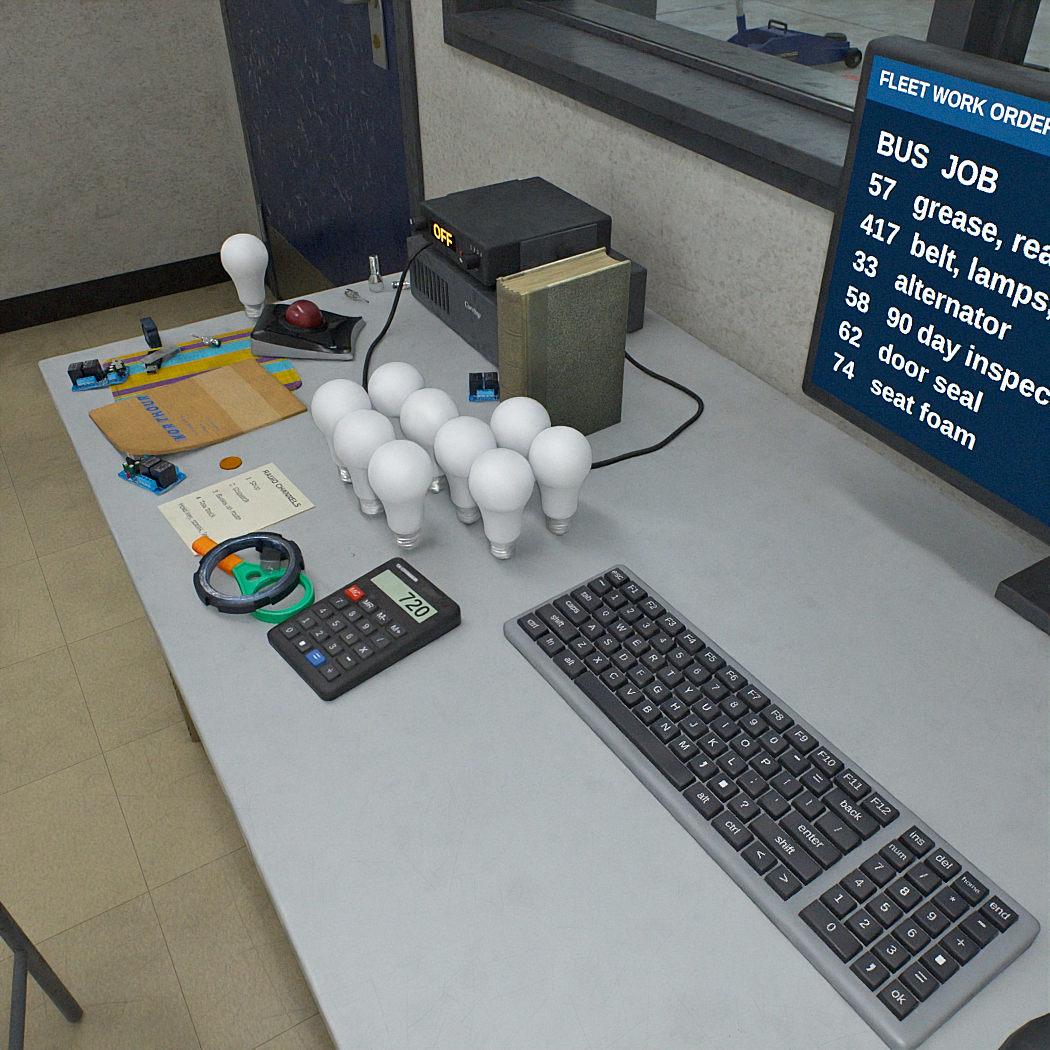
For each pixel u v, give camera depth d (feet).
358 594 2.925
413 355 4.194
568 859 2.297
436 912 2.195
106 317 9.843
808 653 2.810
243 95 8.851
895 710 2.643
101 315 9.879
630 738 2.507
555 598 2.921
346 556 3.160
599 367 3.548
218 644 2.854
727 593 3.010
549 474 2.988
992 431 2.574
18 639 6.301
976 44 3.051
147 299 10.139
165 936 4.722
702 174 3.988
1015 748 2.541
